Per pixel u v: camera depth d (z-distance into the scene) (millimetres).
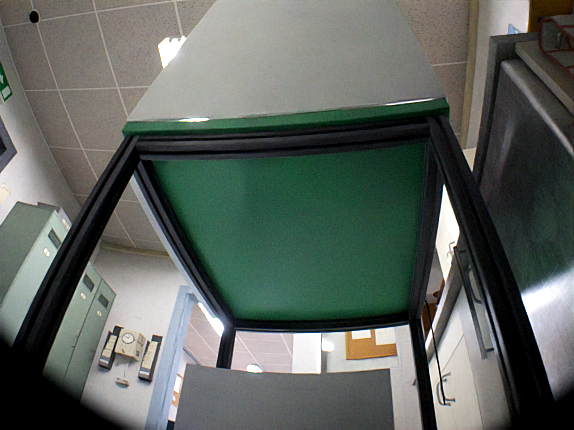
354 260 888
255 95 824
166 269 3197
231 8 1428
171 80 929
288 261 891
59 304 363
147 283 3005
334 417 410
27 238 1966
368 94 778
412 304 933
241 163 763
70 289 395
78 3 2399
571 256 381
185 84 902
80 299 2214
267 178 777
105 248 3366
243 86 866
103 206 553
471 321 849
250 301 986
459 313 978
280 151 703
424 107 720
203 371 505
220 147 702
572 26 552
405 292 961
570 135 445
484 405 595
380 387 461
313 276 919
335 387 473
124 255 3317
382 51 953
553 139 472
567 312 351
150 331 2475
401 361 2060
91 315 2262
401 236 851
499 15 2000
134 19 2440
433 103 728
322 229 838
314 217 821
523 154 573
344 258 884
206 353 4580
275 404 441
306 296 964
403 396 1762
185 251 837
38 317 311
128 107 2705
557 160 457
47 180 2812
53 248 2132
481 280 380
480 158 791
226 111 774
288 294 961
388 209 812
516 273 548
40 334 290
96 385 1779
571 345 311
